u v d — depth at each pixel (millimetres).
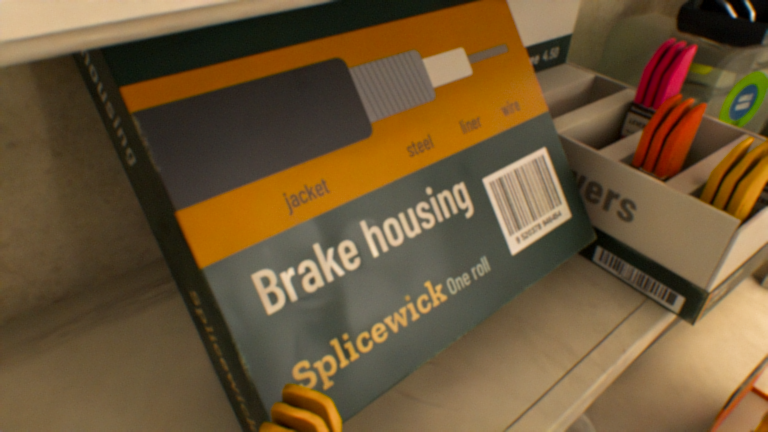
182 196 247
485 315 333
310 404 197
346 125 299
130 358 340
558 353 357
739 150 335
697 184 368
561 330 373
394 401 323
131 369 333
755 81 540
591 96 525
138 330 357
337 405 273
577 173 414
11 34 55
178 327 361
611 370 349
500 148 361
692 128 361
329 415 201
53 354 340
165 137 247
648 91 447
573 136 438
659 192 368
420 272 312
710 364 831
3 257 337
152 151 243
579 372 345
